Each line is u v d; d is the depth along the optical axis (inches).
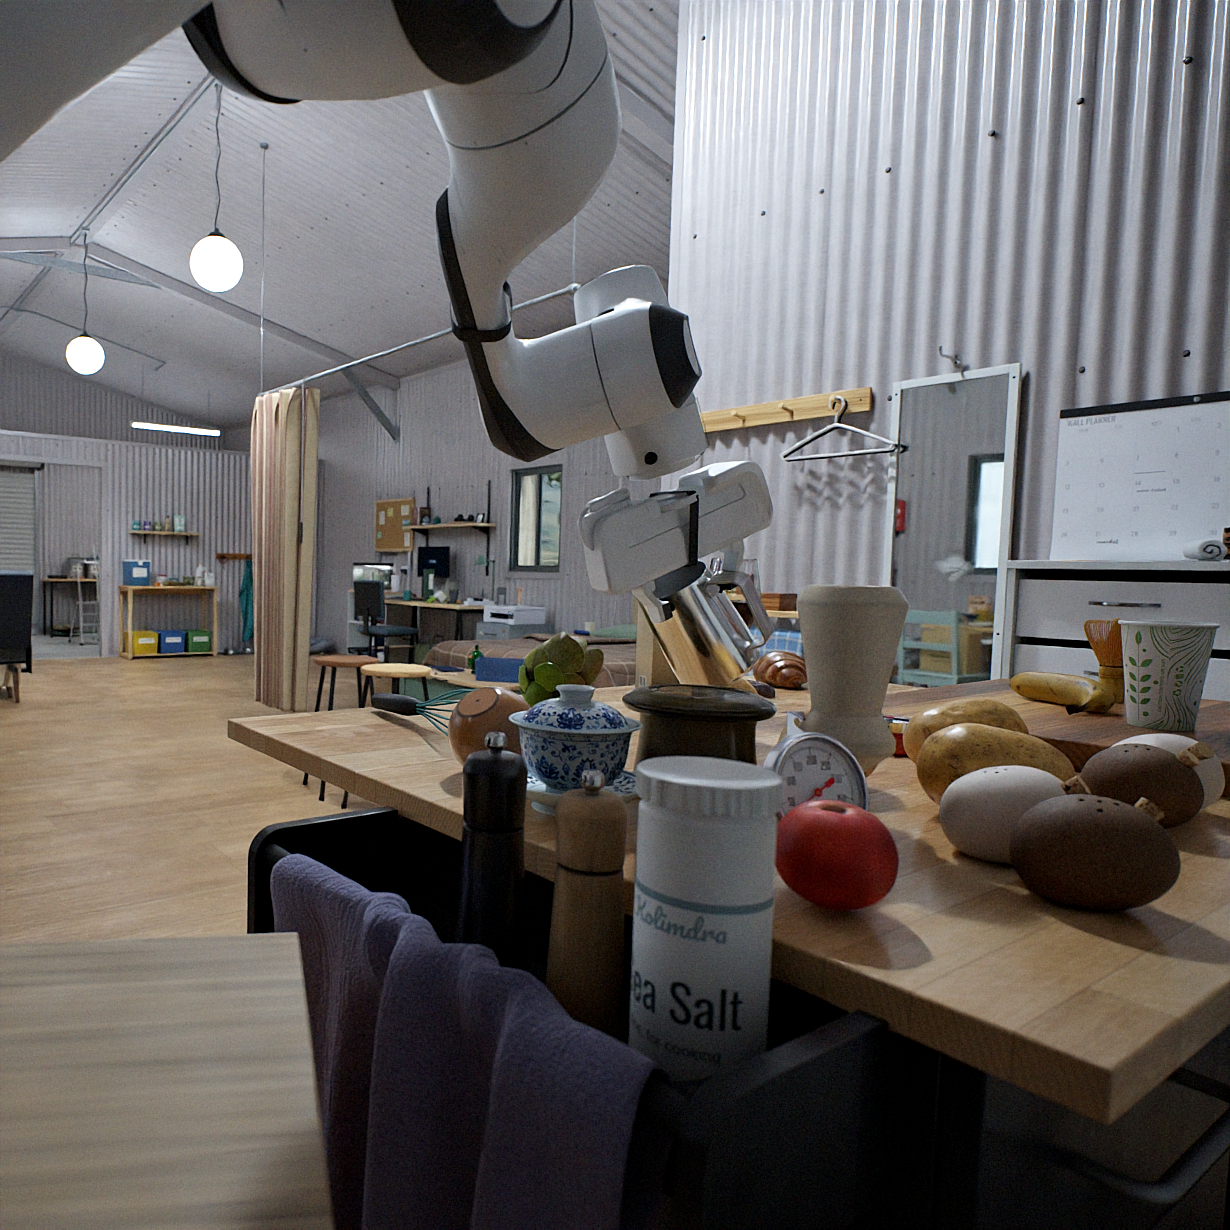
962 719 31.18
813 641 25.79
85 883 117.93
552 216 22.80
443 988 18.27
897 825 25.70
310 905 23.08
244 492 422.45
